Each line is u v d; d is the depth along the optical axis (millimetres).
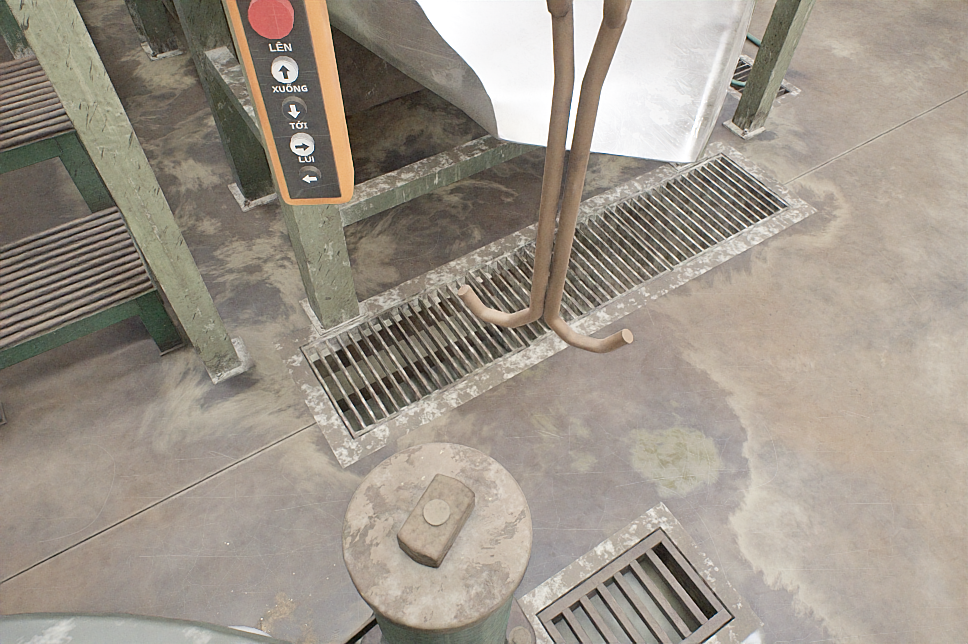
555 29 351
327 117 604
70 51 889
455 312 1619
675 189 1916
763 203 1883
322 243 1368
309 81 572
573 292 1680
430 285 1667
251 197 1816
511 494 681
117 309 1367
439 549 611
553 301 515
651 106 1059
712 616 1281
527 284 1695
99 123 973
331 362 1653
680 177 1957
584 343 545
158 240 1161
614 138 1033
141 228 1127
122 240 1464
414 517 629
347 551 642
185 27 1458
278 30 522
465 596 619
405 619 606
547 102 1041
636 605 1216
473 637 697
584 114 383
